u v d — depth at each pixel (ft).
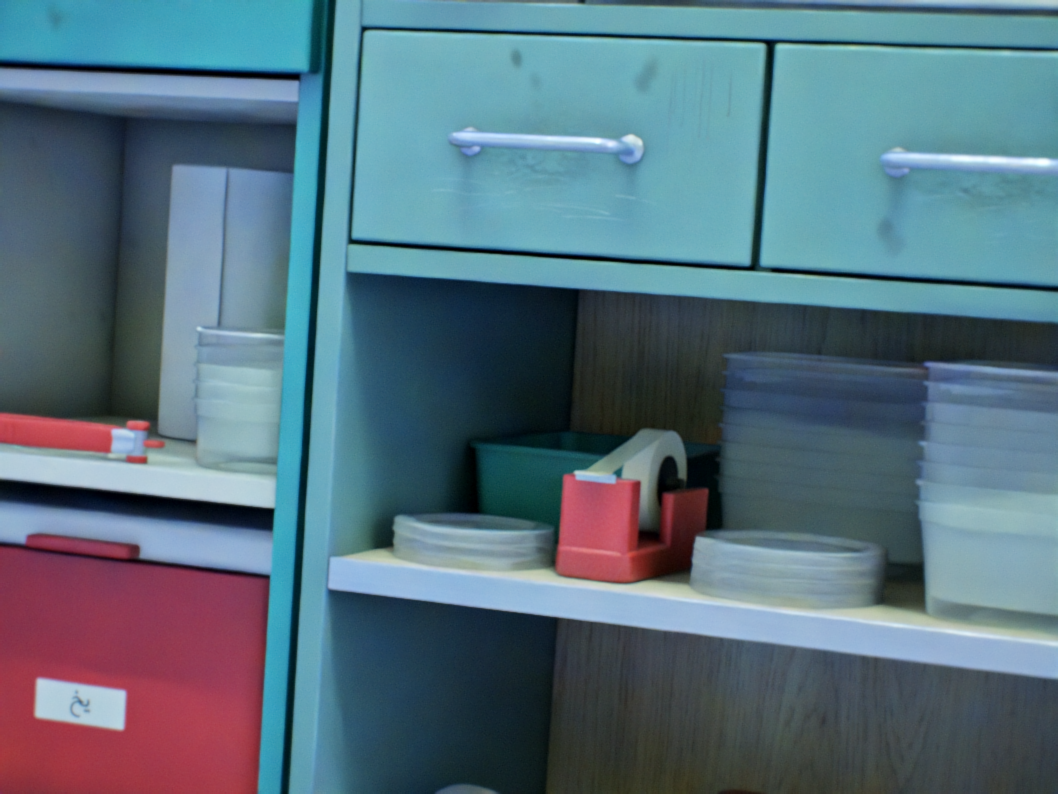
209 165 6.635
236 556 6.020
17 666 6.269
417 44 5.460
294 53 5.622
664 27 5.257
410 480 5.961
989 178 5.009
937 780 6.553
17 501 6.277
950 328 6.500
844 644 5.165
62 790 6.242
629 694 6.861
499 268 5.413
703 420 6.756
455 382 6.158
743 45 5.189
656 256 5.274
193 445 6.573
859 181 5.107
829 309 6.618
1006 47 5.015
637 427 6.827
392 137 5.489
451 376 6.132
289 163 7.132
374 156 5.507
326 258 5.558
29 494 6.438
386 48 5.487
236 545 6.019
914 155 4.932
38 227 6.946
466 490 6.276
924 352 6.528
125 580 6.137
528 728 6.804
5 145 6.767
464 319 6.176
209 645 6.061
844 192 5.119
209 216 6.626
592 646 6.896
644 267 5.291
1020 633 5.135
